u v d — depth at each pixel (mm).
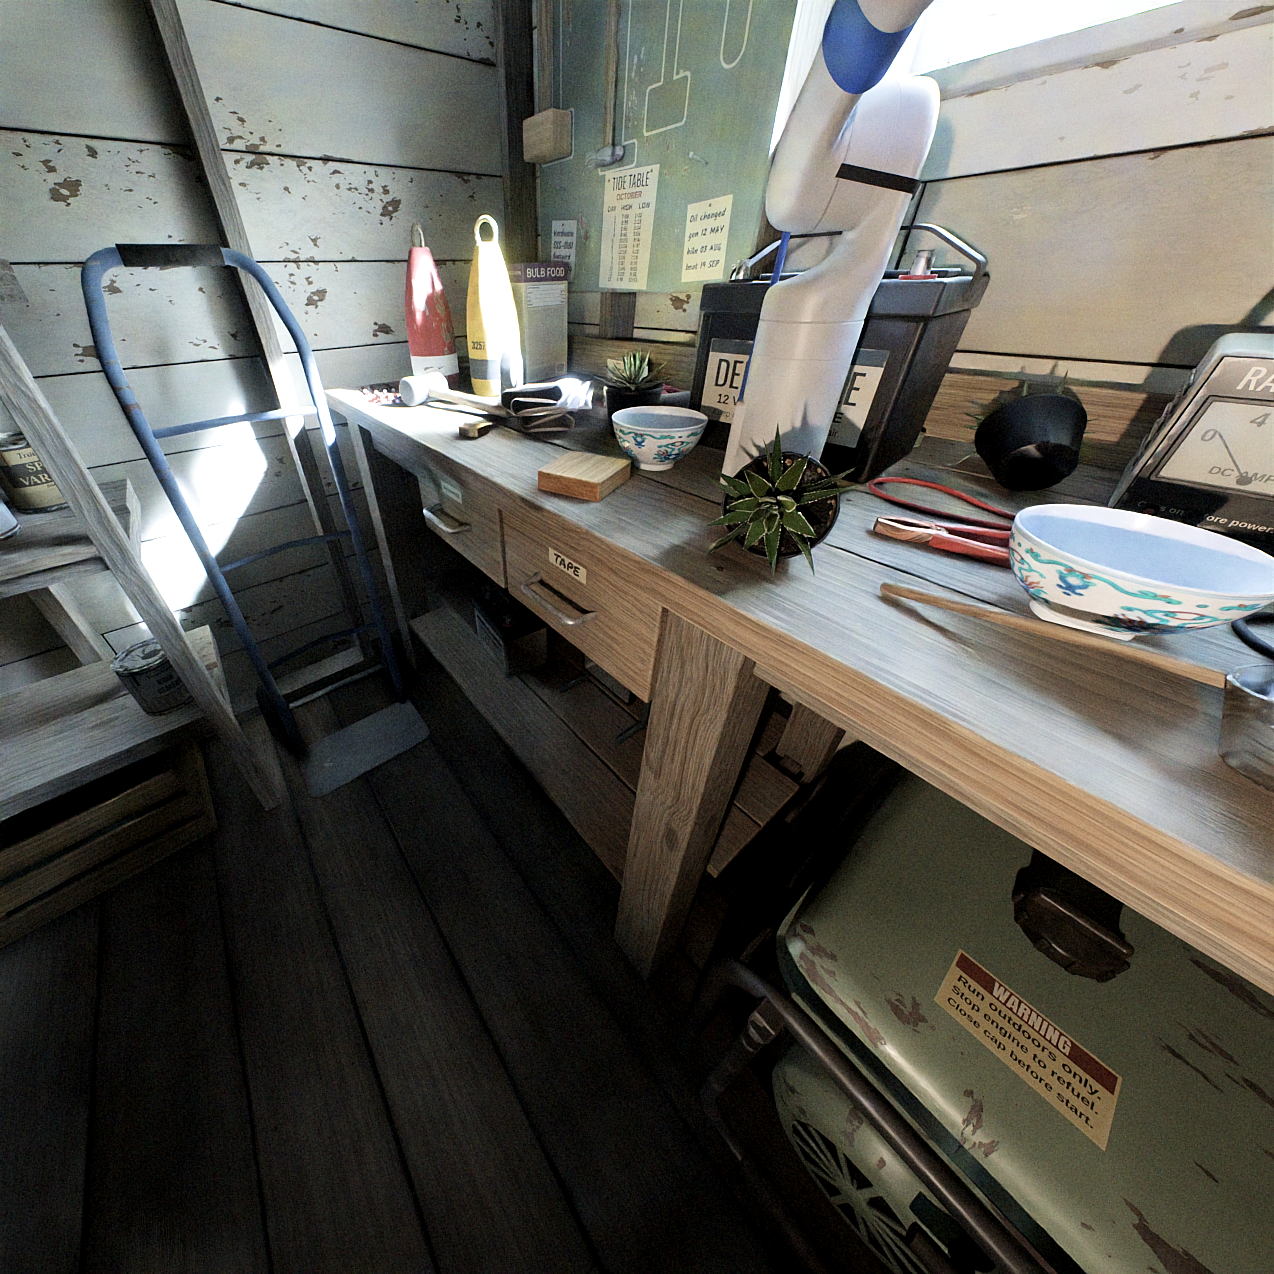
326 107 985
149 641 964
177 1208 663
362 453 1148
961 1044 431
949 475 562
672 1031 804
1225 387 371
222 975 886
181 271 965
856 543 428
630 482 568
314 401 930
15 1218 659
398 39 1006
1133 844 214
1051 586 299
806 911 539
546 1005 837
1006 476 509
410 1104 740
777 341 439
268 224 1013
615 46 839
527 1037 802
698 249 873
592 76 923
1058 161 576
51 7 746
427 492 842
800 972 504
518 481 581
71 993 869
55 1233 648
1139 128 522
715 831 645
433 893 995
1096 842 225
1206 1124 387
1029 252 622
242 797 1194
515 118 1167
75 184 838
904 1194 468
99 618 1145
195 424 846
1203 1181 363
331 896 995
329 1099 747
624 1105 734
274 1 881
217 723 980
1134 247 556
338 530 1406
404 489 1238
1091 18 548
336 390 1114
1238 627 310
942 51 646
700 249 870
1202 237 519
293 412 924
